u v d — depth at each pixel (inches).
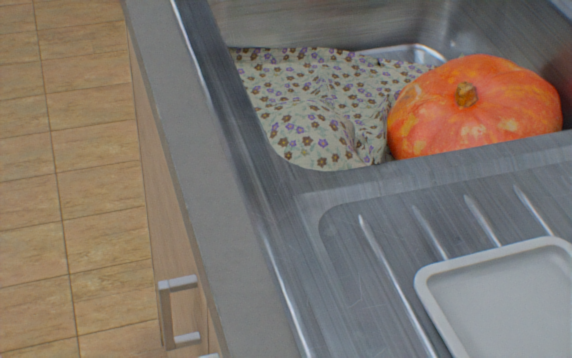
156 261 48.08
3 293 62.36
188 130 24.46
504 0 34.44
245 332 18.87
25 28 90.99
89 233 67.64
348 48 39.63
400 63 39.31
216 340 25.04
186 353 37.82
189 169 23.11
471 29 37.31
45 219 68.59
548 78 32.14
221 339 19.37
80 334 59.86
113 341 59.53
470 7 37.16
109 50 88.56
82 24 92.28
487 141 29.03
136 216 69.44
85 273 64.31
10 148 75.28
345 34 38.99
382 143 32.02
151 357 58.64
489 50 36.05
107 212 69.68
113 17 93.79
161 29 28.70
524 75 30.49
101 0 96.55
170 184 30.84
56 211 69.38
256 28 37.13
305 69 38.51
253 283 20.02
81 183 72.19
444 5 38.81
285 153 29.77
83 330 60.13
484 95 30.20
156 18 29.24
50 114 79.46
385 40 40.03
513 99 29.62
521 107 29.42
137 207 70.34
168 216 34.27
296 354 18.48
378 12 38.73
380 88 37.63
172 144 23.91
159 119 24.92
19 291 62.59
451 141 29.64
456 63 32.02
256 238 21.19
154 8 29.77
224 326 18.97
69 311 61.39
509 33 34.38
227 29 36.63
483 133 29.15
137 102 40.29
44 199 70.41
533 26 32.68
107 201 70.63
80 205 70.07
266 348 18.56
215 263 20.45
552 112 29.73
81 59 86.95
